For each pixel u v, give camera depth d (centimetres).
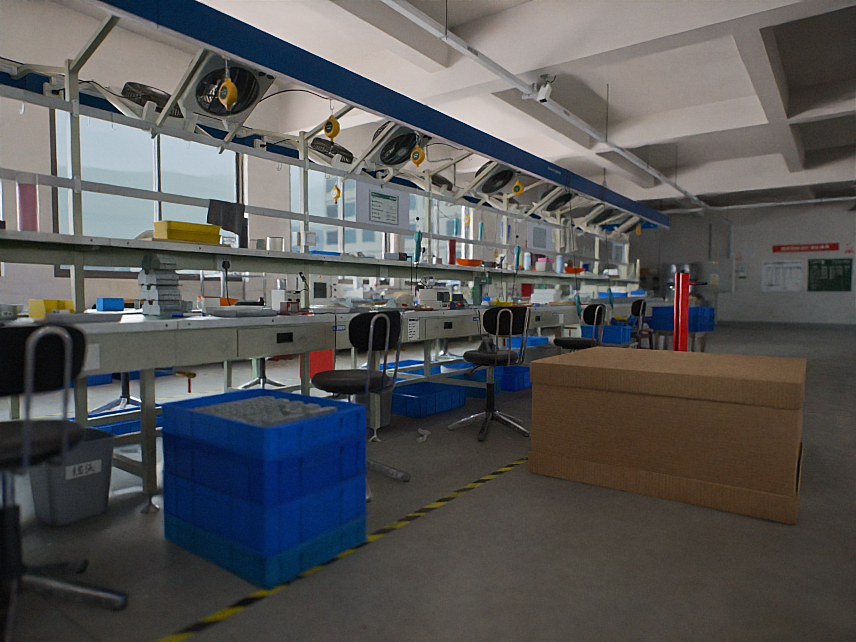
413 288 991.7
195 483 179.8
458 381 446.1
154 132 272.2
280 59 257.9
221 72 259.0
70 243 241.0
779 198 1551.1
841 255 1474.3
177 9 217.8
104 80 569.5
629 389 240.1
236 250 292.0
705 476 225.5
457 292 1099.3
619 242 844.2
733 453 219.4
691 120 818.1
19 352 127.2
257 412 190.2
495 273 548.6
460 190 515.1
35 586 145.9
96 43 231.5
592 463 250.6
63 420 136.2
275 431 160.4
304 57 269.2
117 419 314.4
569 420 257.3
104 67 569.1
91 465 210.2
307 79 271.1
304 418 184.7
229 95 233.4
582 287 1140.9
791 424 208.1
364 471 191.9
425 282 408.7
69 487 204.9
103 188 255.4
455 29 575.2
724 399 219.4
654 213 771.8
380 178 507.5
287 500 164.7
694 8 442.8
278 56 256.9
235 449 167.2
